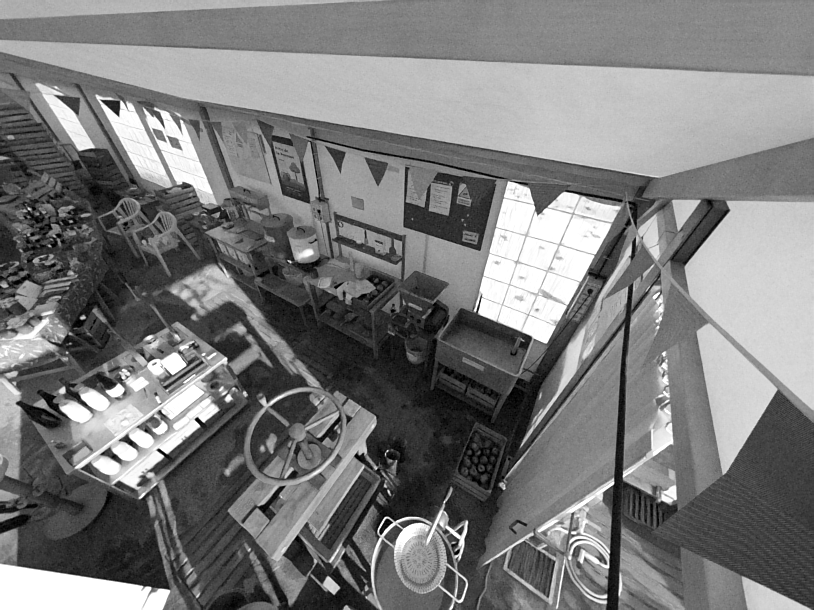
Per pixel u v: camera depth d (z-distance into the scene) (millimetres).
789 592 159
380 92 964
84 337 3424
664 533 255
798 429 204
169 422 2443
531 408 3099
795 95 448
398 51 352
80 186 6177
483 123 1123
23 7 907
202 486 2498
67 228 4157
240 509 1339
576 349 2305
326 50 400
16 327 2658
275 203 4084
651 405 797
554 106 739
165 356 2515
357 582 2070
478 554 2197
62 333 2979
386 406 3084
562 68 514
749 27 216
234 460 2657
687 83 477
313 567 1762
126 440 2249
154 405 2176
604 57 264
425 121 1371
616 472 657
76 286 3296
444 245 2927
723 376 642
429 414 3026
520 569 2102
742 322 654
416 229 2977
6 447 2703
